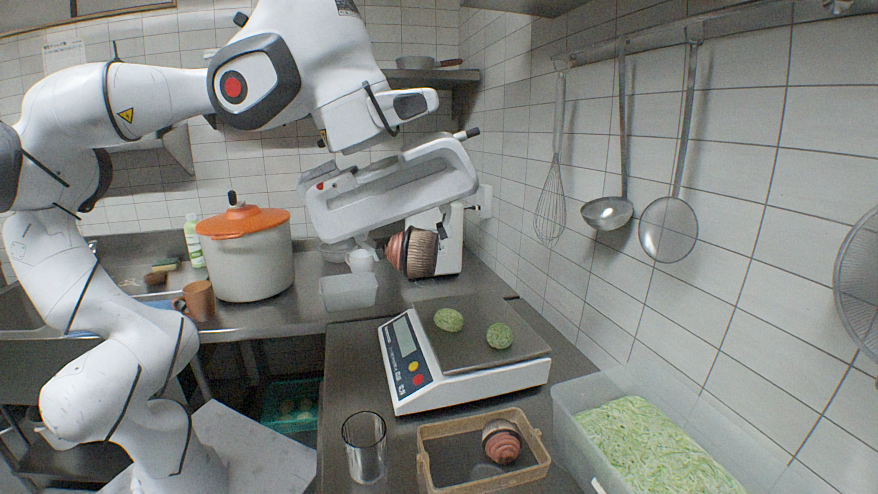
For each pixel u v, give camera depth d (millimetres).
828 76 229
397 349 668
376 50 1229
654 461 353
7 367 698
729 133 355
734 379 357
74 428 292
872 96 192
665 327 479
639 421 421
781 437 284
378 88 296
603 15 540
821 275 257
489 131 1095
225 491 513
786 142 285
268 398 1284
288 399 1376
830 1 206
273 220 953
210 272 922
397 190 348
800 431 263
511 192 986
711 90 370
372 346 756
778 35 270
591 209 597
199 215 1267
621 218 510
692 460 342
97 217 1169
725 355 373
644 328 524
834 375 236
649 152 493
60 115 290
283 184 1307
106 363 352
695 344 423
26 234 337
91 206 433
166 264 1178
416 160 329
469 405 573
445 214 368
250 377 1536
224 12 1069
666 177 465
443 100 1342
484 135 1137
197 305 817
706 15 322
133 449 381
